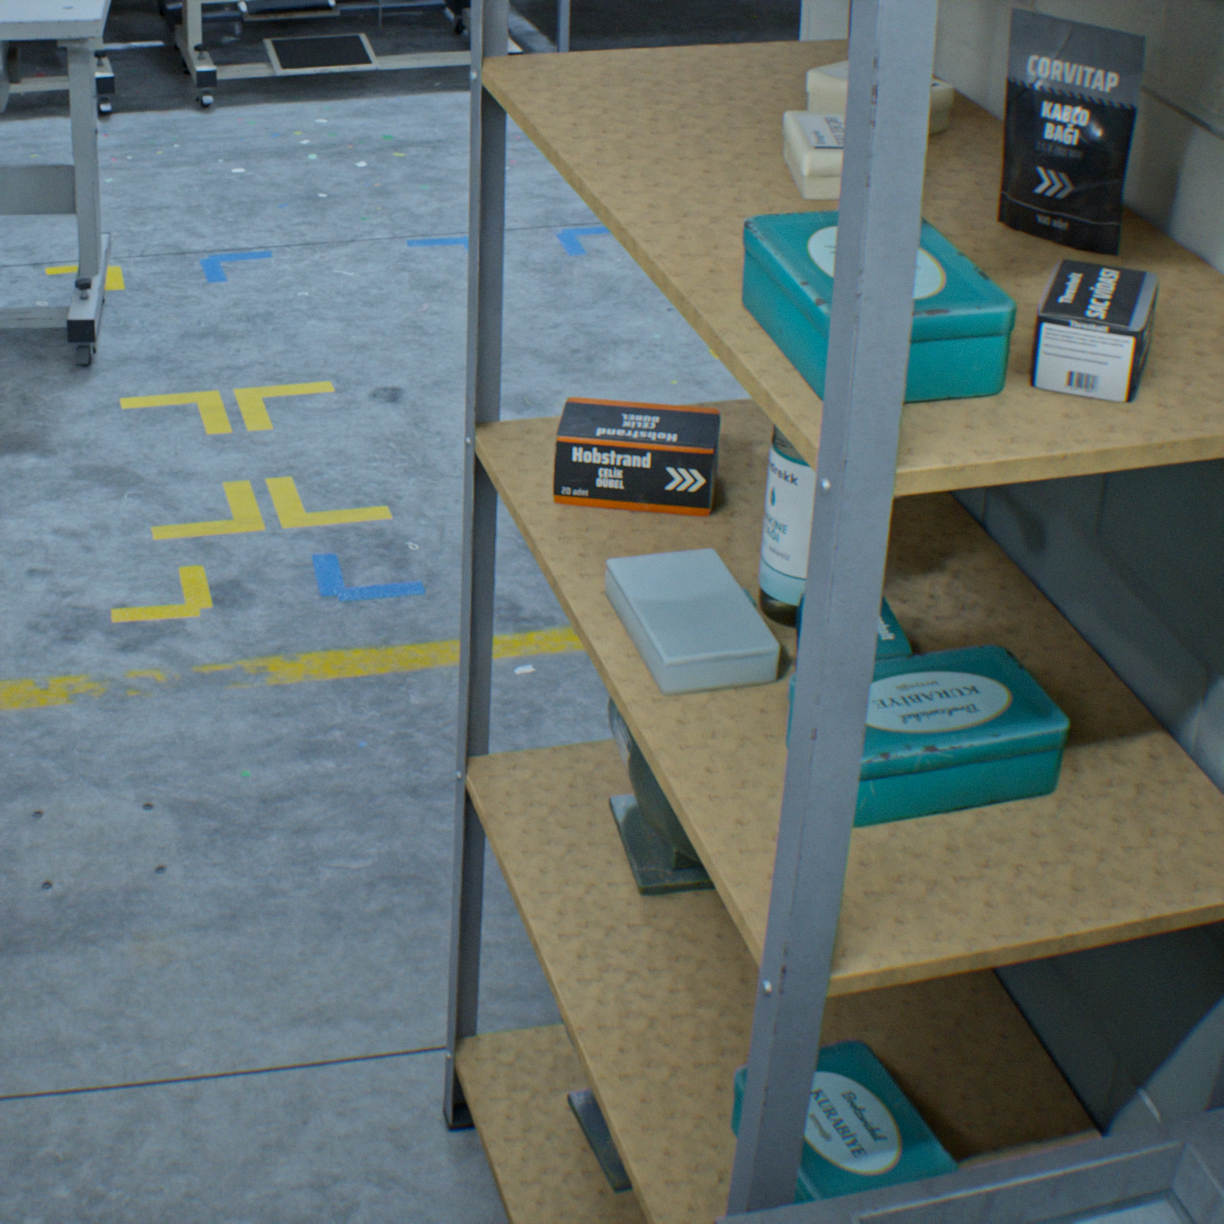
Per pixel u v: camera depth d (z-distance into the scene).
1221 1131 1.511
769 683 1.776
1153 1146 1.429
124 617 3.719
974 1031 1.931
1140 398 1.368
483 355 2.224
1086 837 1.554
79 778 3.282
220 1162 2.524
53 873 3.064
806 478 1.796
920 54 1.189
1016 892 1.500
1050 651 1.799
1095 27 1.560
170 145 6.031
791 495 1.810
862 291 1.238
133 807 3.210
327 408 4.463
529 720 3.394
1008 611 1.863
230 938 2.921
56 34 4.356
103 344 4.788
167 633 3.668
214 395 4.532
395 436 4.337
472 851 2.449
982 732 1.587
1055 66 1.592
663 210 1.707
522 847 2.240
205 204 5.590
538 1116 2.413
